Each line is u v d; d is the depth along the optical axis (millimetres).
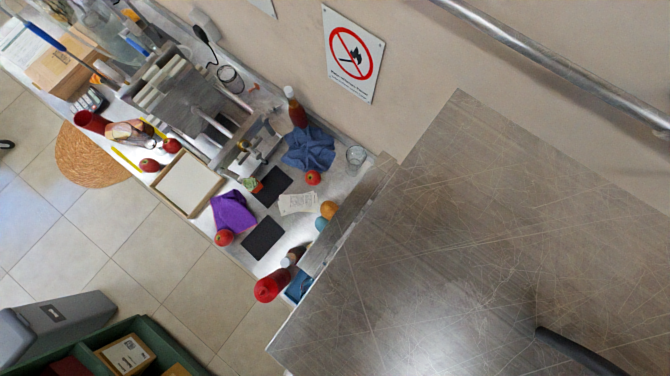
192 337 1677
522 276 153
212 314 1700
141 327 1584
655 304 148
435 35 332
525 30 261
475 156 167
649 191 327
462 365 145
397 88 480
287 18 521
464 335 147
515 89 324
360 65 487
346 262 157
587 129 308
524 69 295
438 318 149
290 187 930
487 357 145
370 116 654
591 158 339
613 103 219
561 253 155
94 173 1895
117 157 968
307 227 901
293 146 948
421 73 407
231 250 892
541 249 155
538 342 146
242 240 898
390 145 729
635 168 312
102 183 1878
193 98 768
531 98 321
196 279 1745
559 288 151
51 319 1369
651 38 209
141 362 1451
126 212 1845
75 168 1907
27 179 1909
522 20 255
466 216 160
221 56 1023
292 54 642
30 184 1901
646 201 342
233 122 901
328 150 929
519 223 159
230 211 887
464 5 232
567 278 152
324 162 941
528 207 160
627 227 157
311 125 974
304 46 571
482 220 160
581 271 153
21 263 1794
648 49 215
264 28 622
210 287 1733
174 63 707
